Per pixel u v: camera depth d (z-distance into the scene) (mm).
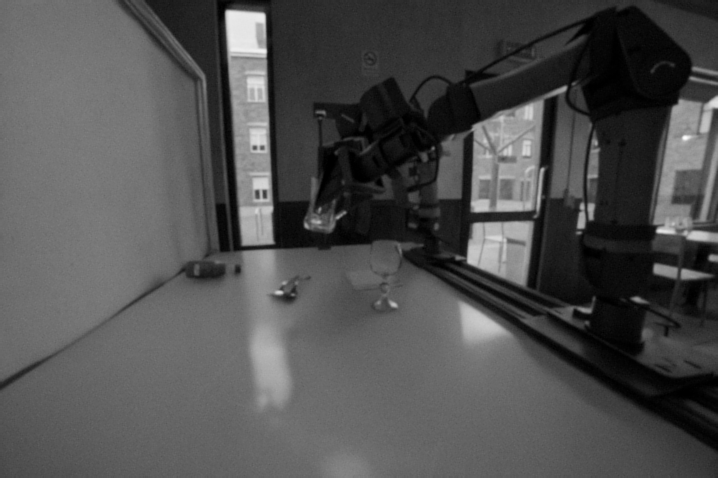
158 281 700
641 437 230
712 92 2584
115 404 285
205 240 1076
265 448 237
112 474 208
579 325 383
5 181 324
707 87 2555
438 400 294
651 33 257
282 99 1543
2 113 320
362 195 494
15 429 246
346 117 604
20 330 339
